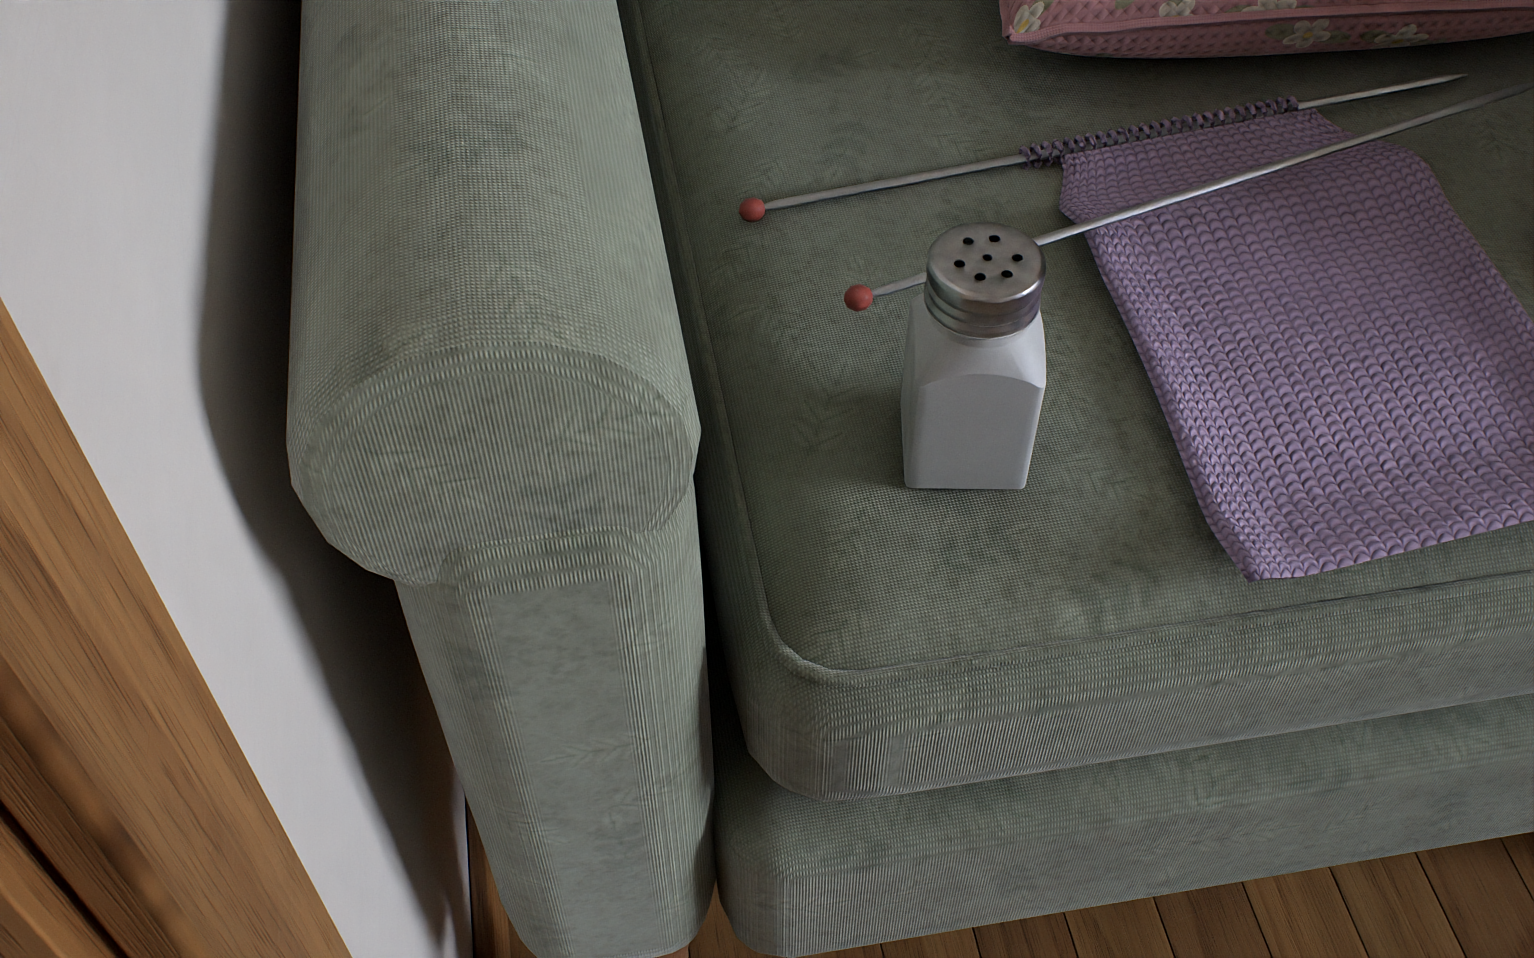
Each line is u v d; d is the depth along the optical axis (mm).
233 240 475
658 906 638
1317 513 553
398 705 683
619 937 654
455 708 517
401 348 388
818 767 560
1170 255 644
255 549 448
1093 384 603
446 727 549
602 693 506
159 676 289
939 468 558
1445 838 704
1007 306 501
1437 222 653
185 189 423
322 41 498
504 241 408
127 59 382
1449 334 615
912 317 540
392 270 404
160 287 384
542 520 440
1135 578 547
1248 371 602
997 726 553
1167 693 556
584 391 402
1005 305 500
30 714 227
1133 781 628
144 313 366
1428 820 684
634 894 625
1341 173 672
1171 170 682
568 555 450
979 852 629
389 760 638
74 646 246
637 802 566
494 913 851
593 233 426
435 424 402
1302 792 640
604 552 452
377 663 641
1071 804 625
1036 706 548
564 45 483
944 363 521
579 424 411
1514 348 606
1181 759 632
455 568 447
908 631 538
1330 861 702
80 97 339
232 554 420
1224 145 693
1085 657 543
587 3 516
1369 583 555
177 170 417
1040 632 541
